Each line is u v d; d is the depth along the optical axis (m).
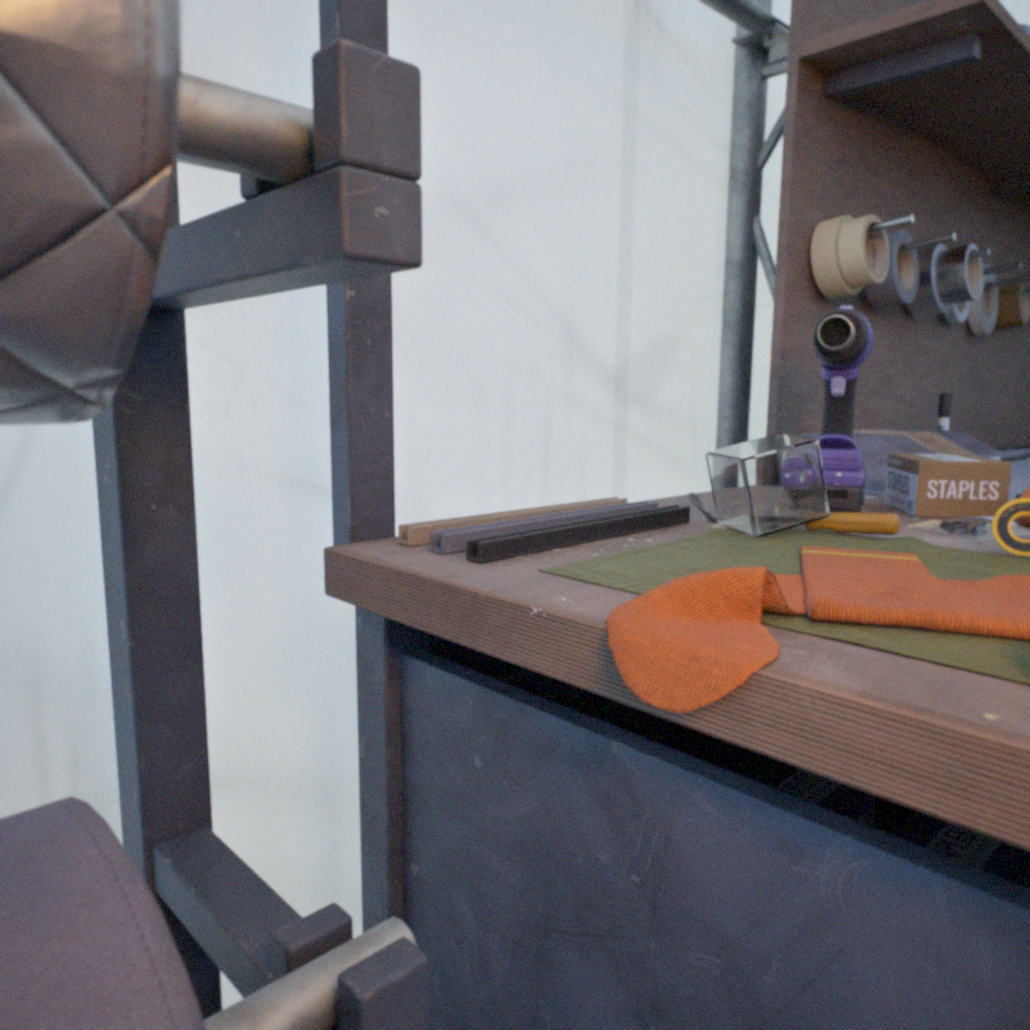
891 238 1.277
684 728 0.965
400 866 0.722
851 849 0.410
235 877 0.512
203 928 0.489
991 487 0.860
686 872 0.489
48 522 0.875
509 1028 0.633
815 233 1.179
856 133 1.248
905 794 0.342
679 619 0.457
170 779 0.552
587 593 0.532
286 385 1.056
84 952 0.254
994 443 1.956
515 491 1.381
